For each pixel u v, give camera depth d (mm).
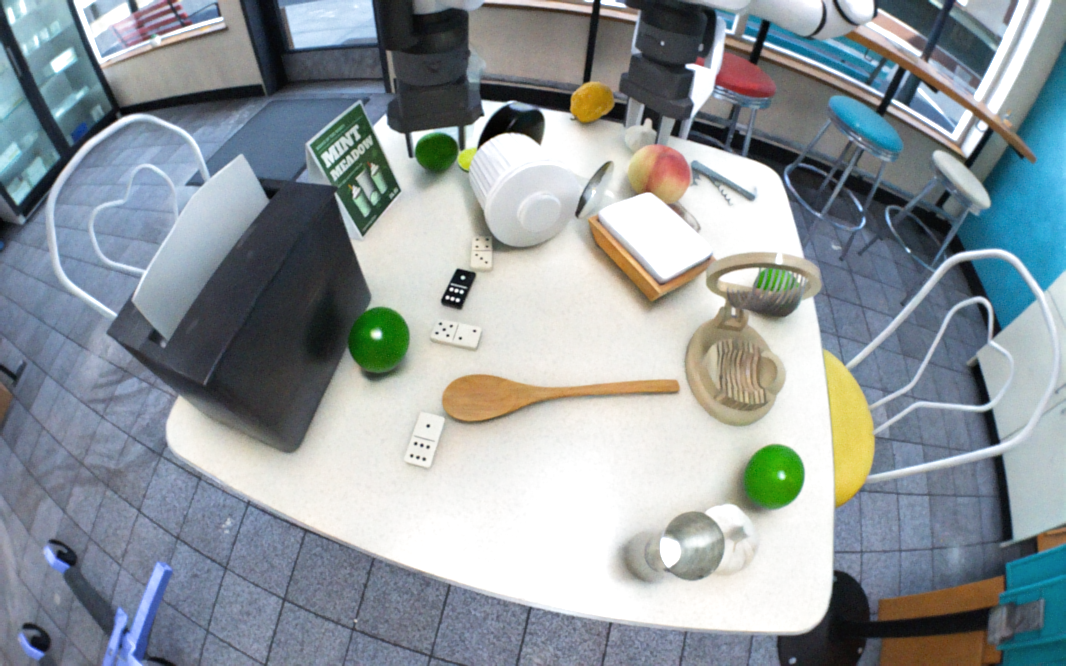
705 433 368
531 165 400
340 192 440
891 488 1010
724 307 402
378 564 926
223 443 342
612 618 280
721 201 557
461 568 301
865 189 1884
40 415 1008
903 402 1187
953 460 433
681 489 339
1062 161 758
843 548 922
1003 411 982
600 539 316
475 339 408
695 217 532
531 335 422
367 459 347
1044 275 981
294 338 310
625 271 461
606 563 305
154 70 2109
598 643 834
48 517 804
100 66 1917
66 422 1017
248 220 304
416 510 325
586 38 1743
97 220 1660
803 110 1686
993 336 1356
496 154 435
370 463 345
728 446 360
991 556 789
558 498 335
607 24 1656
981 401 1174
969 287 1586
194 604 790
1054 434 665
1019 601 227
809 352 419
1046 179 902
